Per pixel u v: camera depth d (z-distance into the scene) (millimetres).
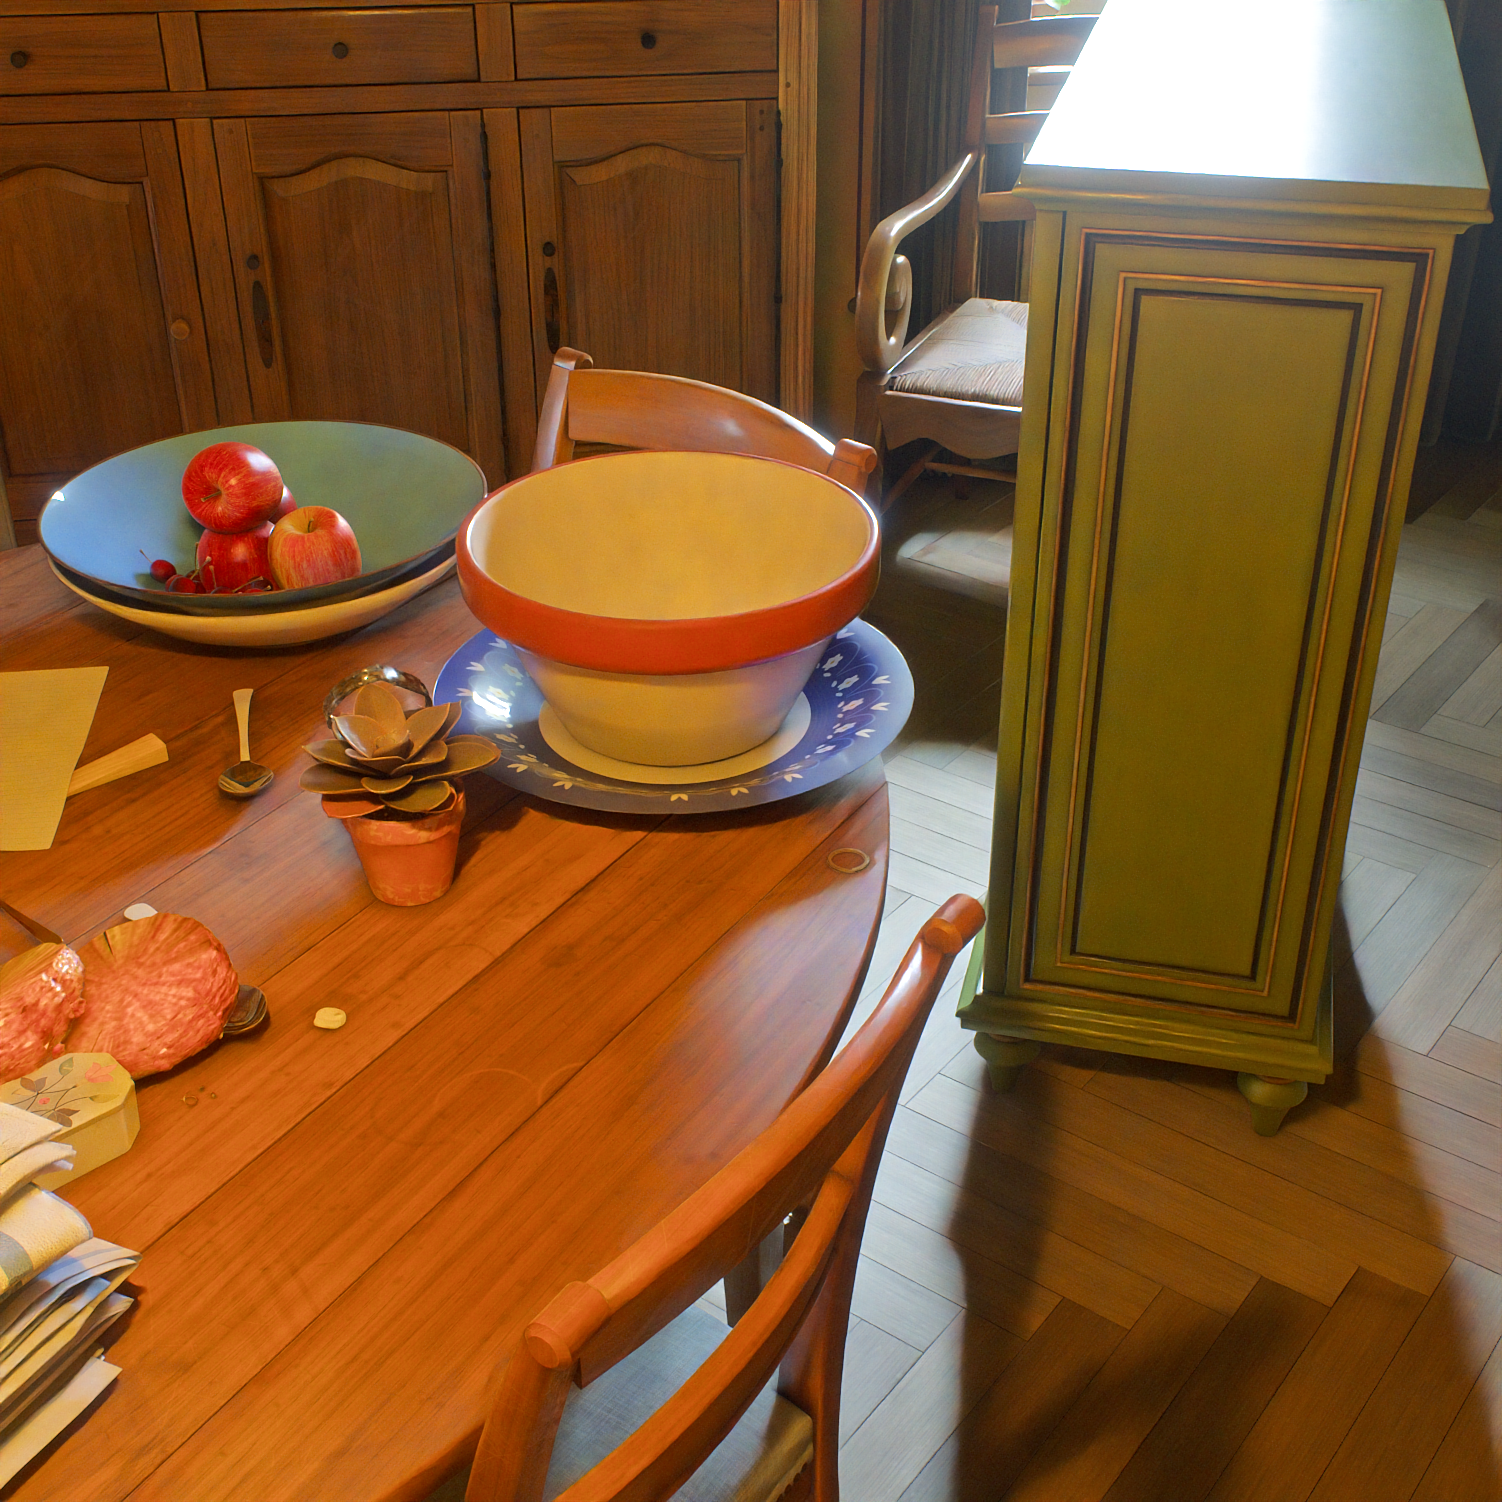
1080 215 1854
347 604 1685
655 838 1524
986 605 3572
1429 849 2882
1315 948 2184
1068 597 2049
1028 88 3828
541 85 3183
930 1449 1966
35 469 3394
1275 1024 2244
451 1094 1268
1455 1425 1990
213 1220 1172
